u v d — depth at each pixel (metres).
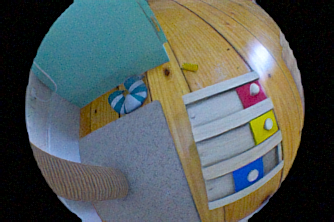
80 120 0.463
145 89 0.375
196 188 0.237
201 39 0.398
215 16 0.439
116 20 0.227
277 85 0.239
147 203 0.229
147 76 0.408
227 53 0.340
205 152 0.238
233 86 0.254
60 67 0.265
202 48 0.379
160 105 0.330
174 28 0.476
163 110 0.342
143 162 0.276
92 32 0.228
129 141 0.309
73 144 0.381
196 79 0.343
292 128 0.169
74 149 0.375
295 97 0.184
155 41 0.321
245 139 0.216
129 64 0.372
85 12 0.158
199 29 0.425
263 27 0.323
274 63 0.261
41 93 0.260
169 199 0.220
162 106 0.347
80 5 0.122
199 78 0.341
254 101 0.227
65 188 0.092
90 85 0.394
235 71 0.310
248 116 0.219
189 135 0.294
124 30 0.262
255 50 0.306
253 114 0.215
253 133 0.206
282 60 0.243
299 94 0.167
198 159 0.264
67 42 0.208
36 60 0.143
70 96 0.399
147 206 0.225
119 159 0.299
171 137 0.291
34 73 0.177
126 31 0.267
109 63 0.343
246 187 0.168
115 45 0.295
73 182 0.119
